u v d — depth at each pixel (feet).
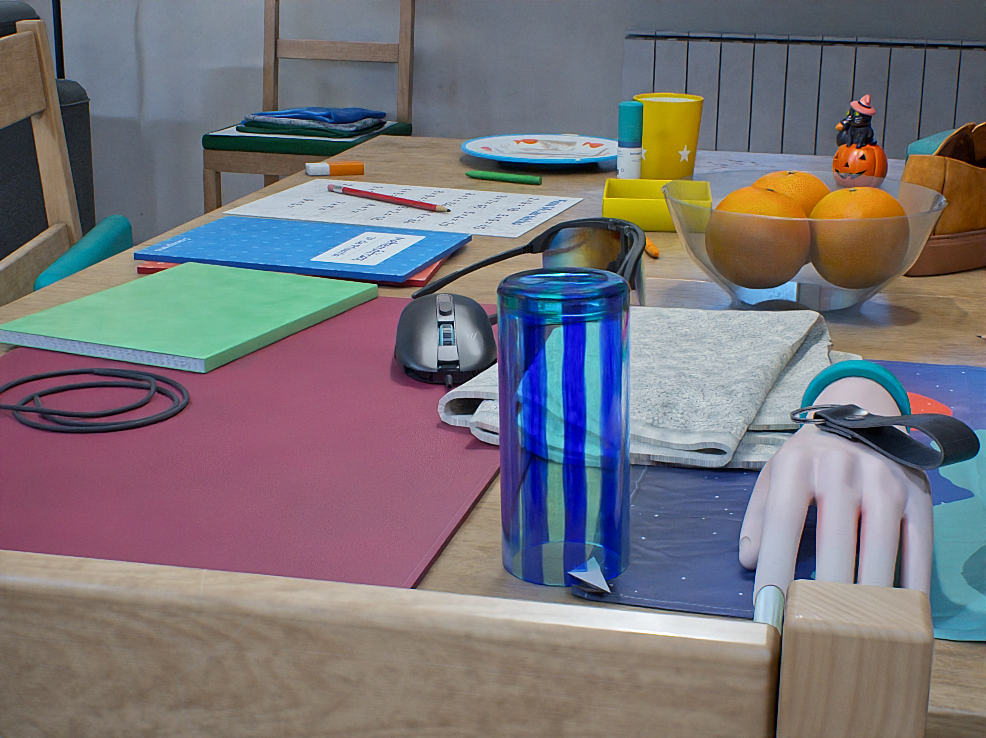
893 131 13.008
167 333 3.607
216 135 13.075
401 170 6.010
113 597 1.305
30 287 5.865
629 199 4.961
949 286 4.333
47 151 6.275
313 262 4.342
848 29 13.255
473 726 1.279
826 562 2.297
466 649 1.254
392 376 3.429
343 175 5.891
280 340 3.691
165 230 15.156
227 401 3.250
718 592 2.419
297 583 1.303
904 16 13.127
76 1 14.763
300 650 1.286
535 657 1.244
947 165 4.408
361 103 14.387
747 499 2.791
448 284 4.290
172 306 3.838
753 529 2.494
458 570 2.493
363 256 4.420
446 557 2.541
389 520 2.649
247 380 3.390
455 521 2.648
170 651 1.311
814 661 1.178
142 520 2.637
